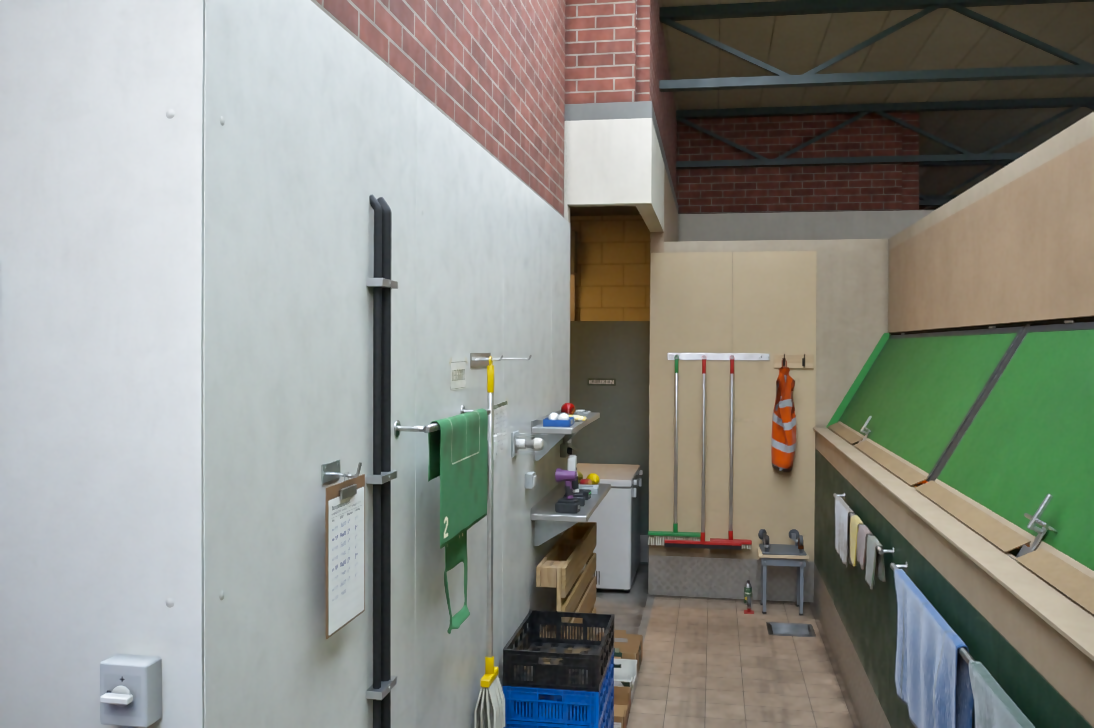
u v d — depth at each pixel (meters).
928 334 5.500
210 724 1.655
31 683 1.689
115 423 1.655
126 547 1.654
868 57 7.780
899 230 9.252
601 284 9.750
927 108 9.154
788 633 6.127
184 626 1.637
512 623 4.167
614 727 4.471
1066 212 3.321
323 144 2.123
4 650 1.698
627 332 8.012
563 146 5.629
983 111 9.518
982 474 3.309
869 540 4.029
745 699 4.954
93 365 1.662
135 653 1.653
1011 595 2.317
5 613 1.697
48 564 1.681
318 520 2.110
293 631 1.985
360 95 2.342
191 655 1.635
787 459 6.712
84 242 1.663
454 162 3.193
